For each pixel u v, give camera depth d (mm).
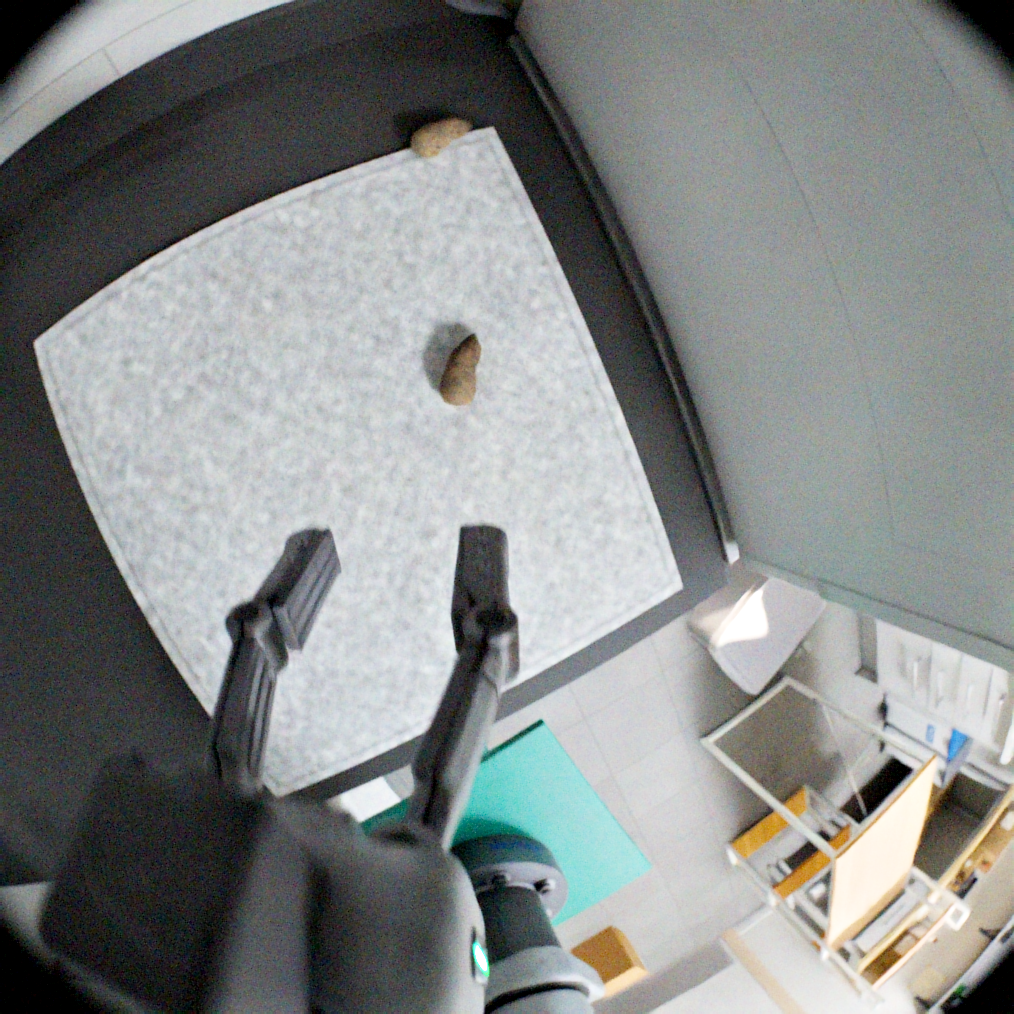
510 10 300
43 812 286
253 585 329
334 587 346
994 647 187
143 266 272
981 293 136
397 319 333
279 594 109
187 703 328
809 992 1385
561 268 363
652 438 404
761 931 1915
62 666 291
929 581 229
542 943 351
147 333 282
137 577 303
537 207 350
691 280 321
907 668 1525
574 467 384
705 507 428
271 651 103
